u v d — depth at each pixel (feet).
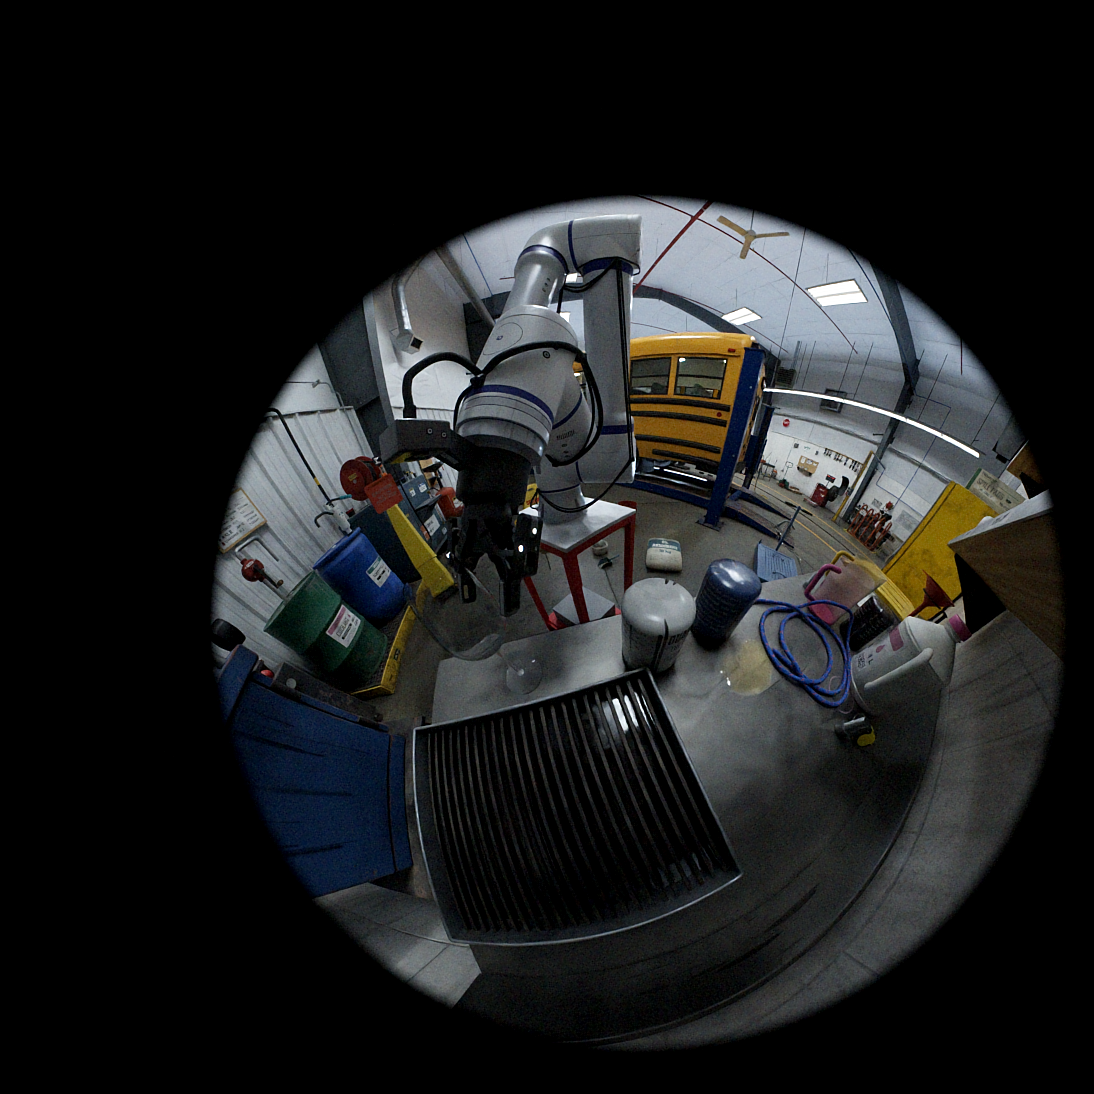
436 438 0.210
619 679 0.841
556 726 0.739
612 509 2.307
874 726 0.798
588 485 11.729
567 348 0.268
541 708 0.777
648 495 10.676
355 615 2.273
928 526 1.350
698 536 7.817
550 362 0.278
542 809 0.529
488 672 0.956
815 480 20.006
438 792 0.458
